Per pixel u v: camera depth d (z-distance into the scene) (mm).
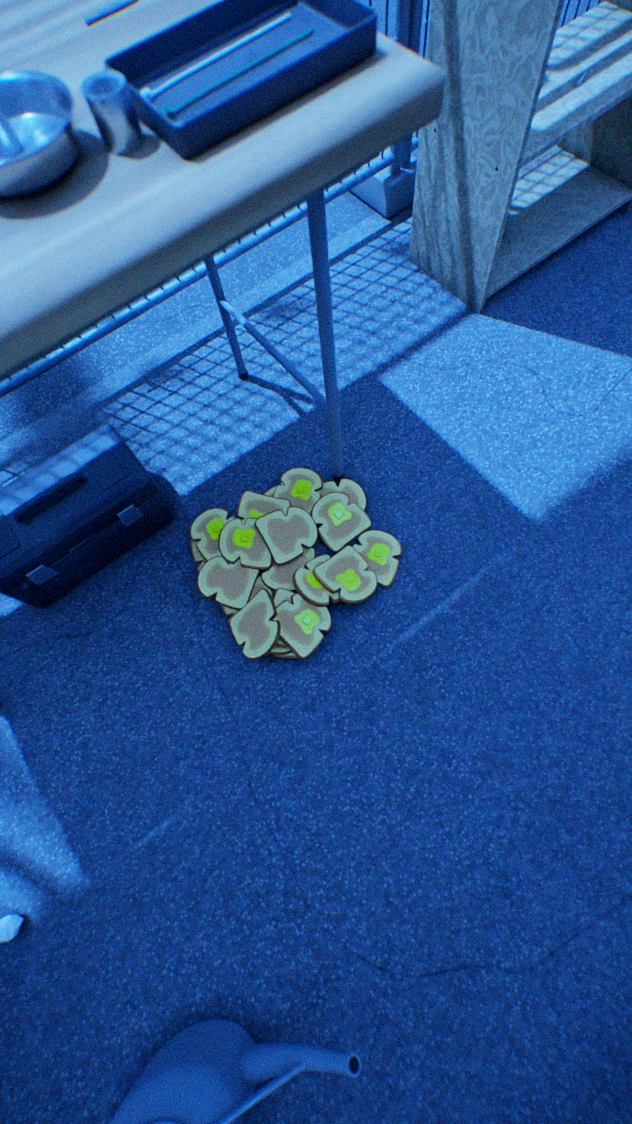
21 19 649
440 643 1058
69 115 487
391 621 1084
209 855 949
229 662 1083
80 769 1028
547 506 1151
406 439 1252
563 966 841
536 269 1423
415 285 1442
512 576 1097
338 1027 838
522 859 901
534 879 889
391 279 1459
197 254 507
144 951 901
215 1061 742
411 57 547
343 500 1164
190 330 1455
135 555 1199
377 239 1526
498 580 1097
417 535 1153
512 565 1107
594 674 1007
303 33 577
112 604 1157
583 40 1195
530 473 1186
